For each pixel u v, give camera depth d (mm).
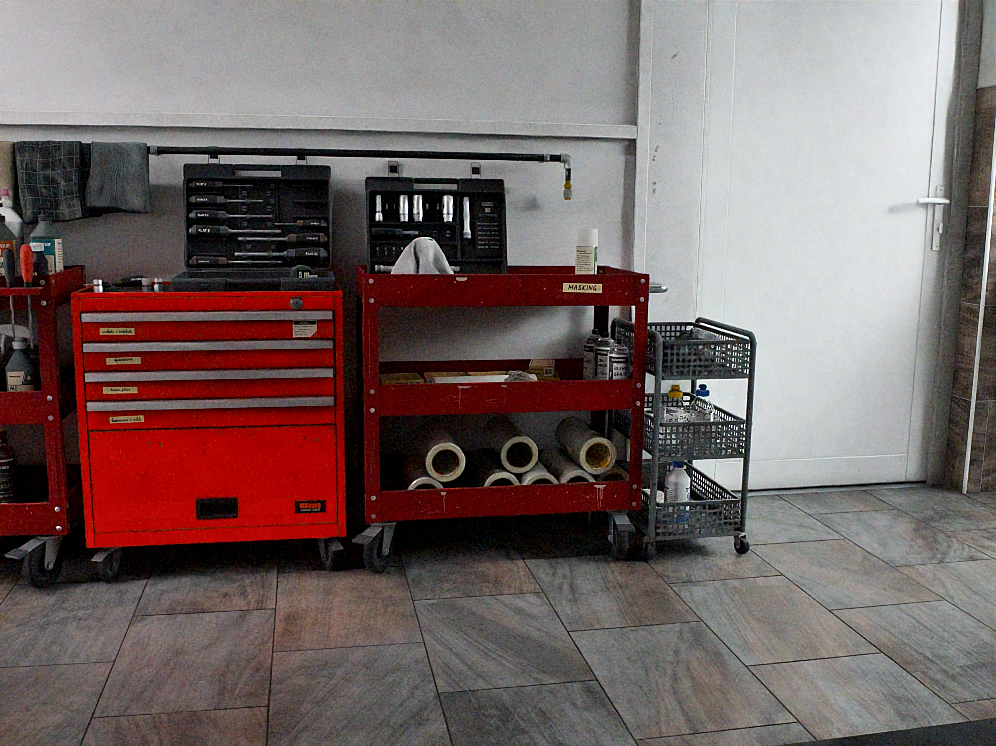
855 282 3450
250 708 1949
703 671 2141
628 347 3013
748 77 3244
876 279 3465
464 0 2891
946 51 3367
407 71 2893
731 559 2839
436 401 2639
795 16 3240
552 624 2379
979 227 3410
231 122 2795
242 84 2807
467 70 2928
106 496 2526
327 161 2892
